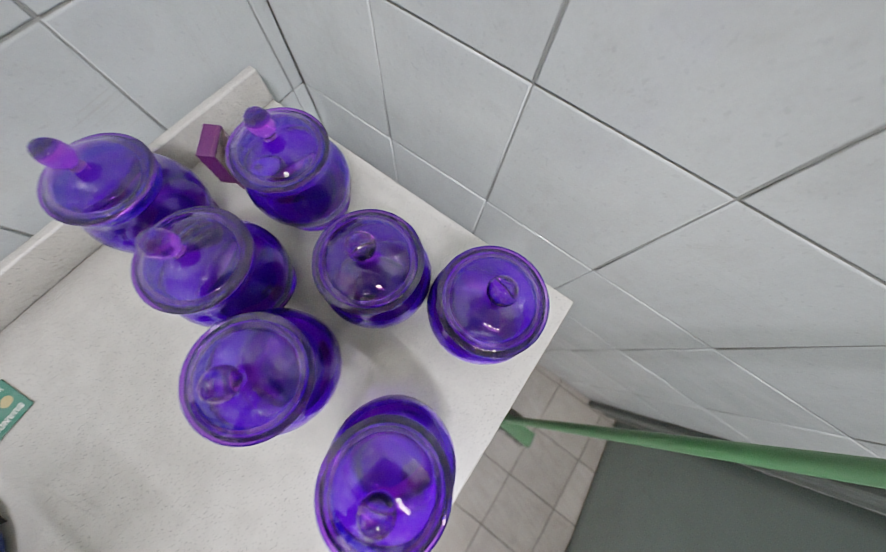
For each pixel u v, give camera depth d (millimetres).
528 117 283
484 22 236
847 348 273
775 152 190
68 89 290
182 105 376
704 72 180
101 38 288
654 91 203
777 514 574
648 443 427
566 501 1041
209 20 348
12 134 278
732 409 501
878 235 192
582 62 216
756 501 613
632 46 191
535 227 424
